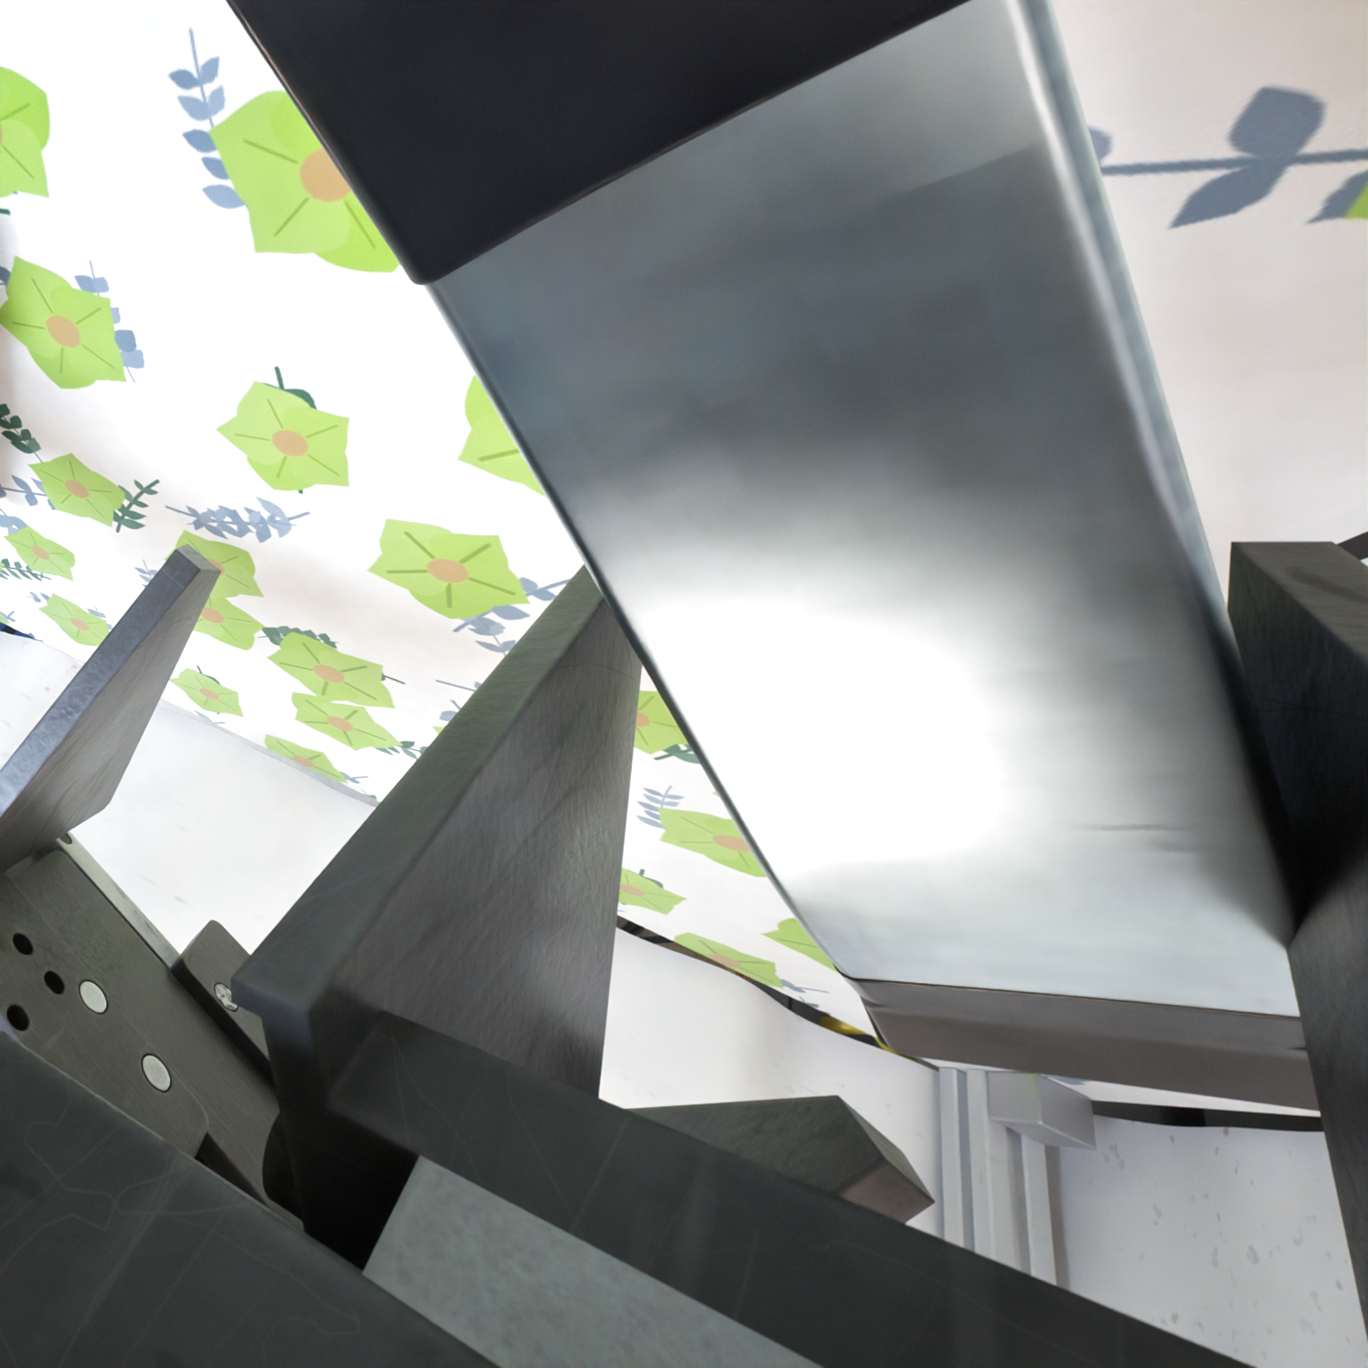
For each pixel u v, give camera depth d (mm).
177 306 404
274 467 466
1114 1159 586
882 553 52
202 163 335
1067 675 52
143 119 332
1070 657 51
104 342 451
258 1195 126
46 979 134
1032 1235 580
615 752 83
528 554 424
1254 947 58
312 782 822
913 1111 663
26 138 367
